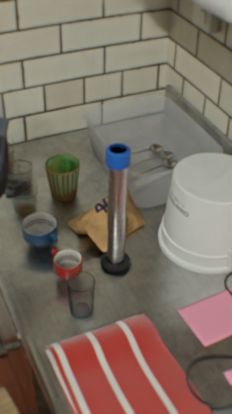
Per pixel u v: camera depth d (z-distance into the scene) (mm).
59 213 1411
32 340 1106
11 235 1345
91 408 983
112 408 985
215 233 1201
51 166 1436
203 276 1251
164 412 981
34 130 1684
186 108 1659
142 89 1757
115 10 1555
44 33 1510
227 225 1191
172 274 1255
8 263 1272
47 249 1310
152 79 1749
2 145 688
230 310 1172
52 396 1008
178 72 1679
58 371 1043
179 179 1217
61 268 1185
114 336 1091
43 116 1668
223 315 1162
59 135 1688
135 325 1112
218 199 1166
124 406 990
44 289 1213
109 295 1204
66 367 1044
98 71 1653
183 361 1074
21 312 1161
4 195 1463
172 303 1189
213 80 1512
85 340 1079
